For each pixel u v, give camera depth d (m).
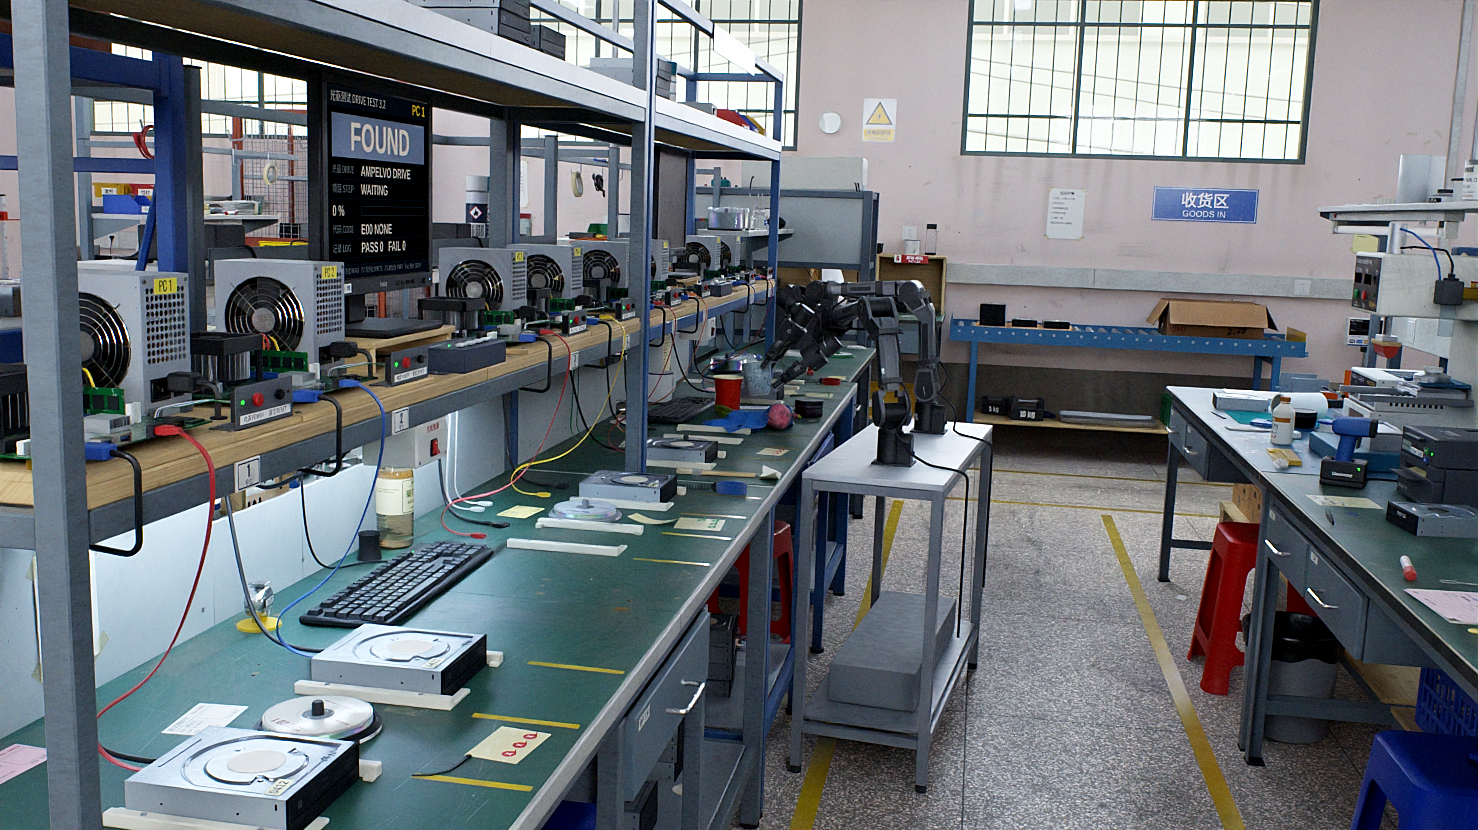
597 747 1.632
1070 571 5.290
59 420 1.057
